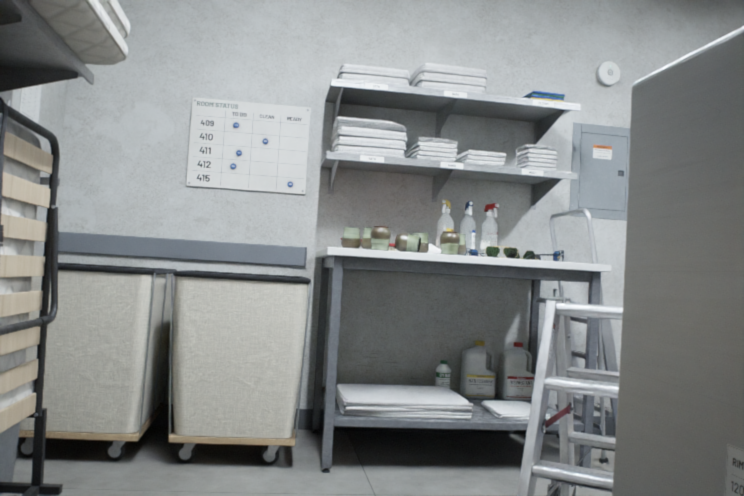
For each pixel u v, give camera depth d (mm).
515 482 2691
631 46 3722
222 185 3365
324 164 3361
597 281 2865
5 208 1644
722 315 401
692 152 441
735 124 399
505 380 3339
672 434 443
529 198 3611
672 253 457
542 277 2836
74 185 3271
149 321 2628
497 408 2978
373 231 2733
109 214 3293
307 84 3451
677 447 436
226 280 2646
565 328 2193
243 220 3388
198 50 3375
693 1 3788
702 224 426
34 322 1713
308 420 3399
